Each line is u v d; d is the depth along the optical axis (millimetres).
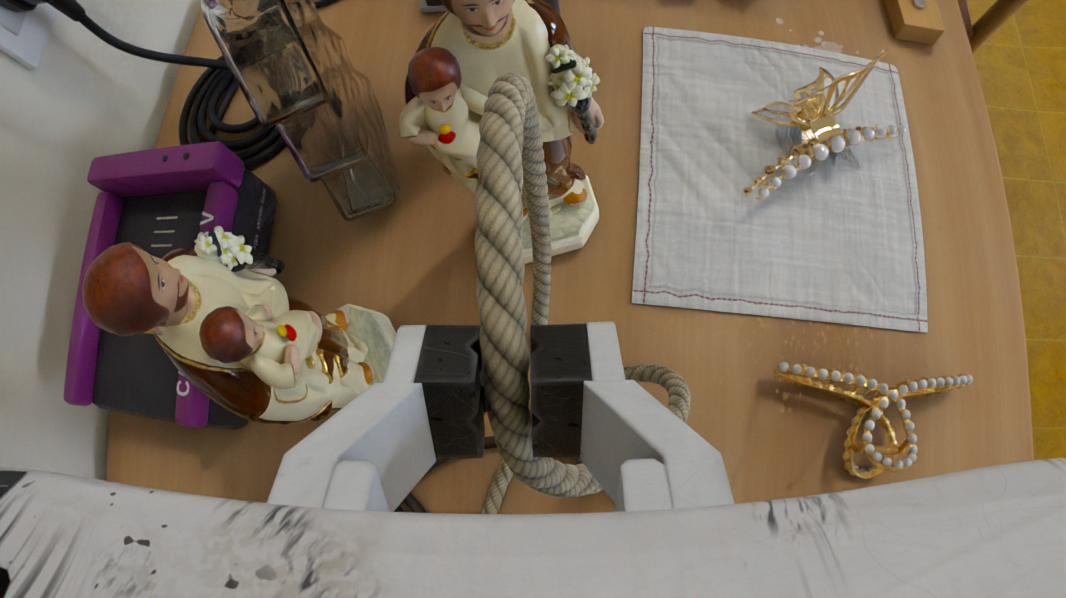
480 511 293
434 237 326
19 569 52
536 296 276
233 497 306
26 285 270
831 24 331
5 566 52
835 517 58
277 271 219
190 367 150
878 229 300
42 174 276
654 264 309
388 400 89
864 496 60
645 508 70
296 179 343
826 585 51
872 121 313
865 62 322
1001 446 267
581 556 57
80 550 54
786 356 293
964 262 291
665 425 82
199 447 314
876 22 329
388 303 320
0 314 252
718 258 306
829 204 305
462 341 101
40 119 269
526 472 115
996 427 269
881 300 291
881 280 294
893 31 325
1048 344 1049
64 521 57
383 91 349
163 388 277
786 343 295
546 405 95
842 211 304
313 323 184
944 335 284
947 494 58
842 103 286
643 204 316
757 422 288
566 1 351
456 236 324
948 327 285
